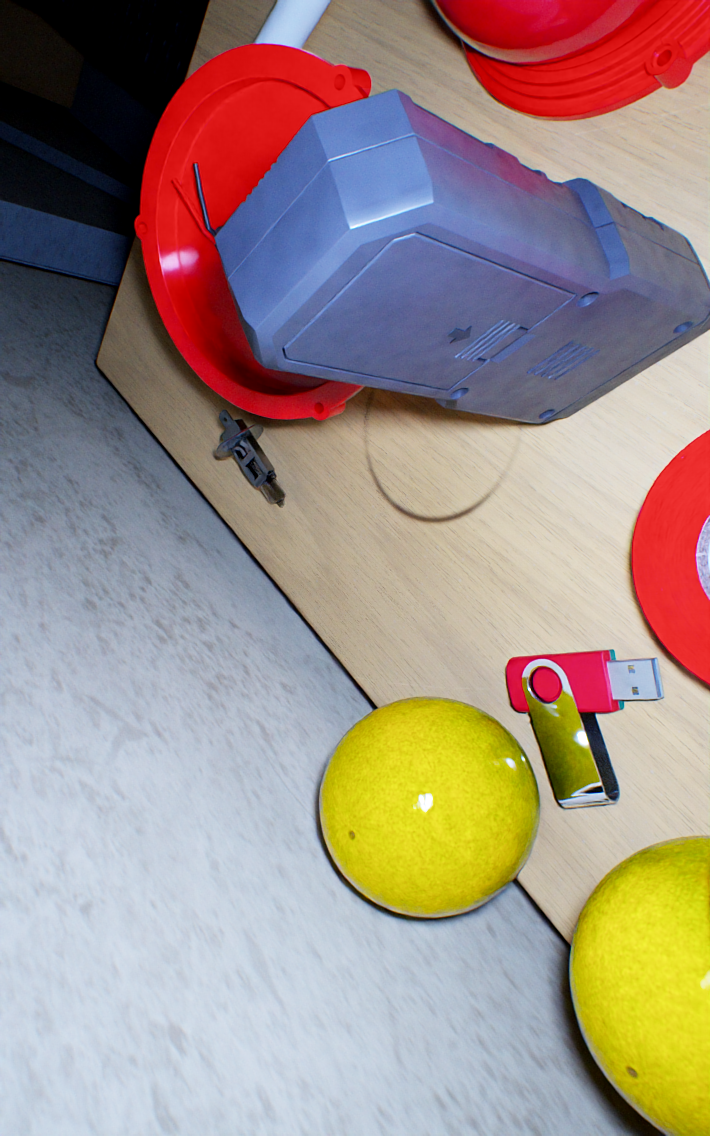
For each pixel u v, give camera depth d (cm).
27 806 24.4
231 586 38.5
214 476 39.7
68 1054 19.6
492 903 29.5
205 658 33.4
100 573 34.9
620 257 18.0
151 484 43.0
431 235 14.3
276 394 29.3
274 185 14.8
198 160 28.6
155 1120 19.3
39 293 57.8
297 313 15.2
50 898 22.4
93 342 55.0
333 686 35.7
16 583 32.1
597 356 21.4
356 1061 22.6
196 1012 21.7
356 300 15.4
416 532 30.6
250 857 26.4
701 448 21.2
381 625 32.1
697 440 21.3
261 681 33.8
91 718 28.2
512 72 25.4
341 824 23.9
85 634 31.4
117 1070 19.8
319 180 14.0
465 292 16.4
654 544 22.2
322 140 13.9
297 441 35.2
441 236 14.4
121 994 21.2
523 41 22.7
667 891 18.9
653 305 19.6
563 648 26.4
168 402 42.2
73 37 81.0
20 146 85.7
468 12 23.0
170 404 42.1
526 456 27.1
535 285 17.0
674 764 24.0
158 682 31.0
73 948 21.6
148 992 21.6
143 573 36.3
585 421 25.6
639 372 23.8
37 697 27.9
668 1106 17.6
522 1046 25.3
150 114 93.6
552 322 18.8
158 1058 20.4
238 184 28.0
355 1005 23.9
